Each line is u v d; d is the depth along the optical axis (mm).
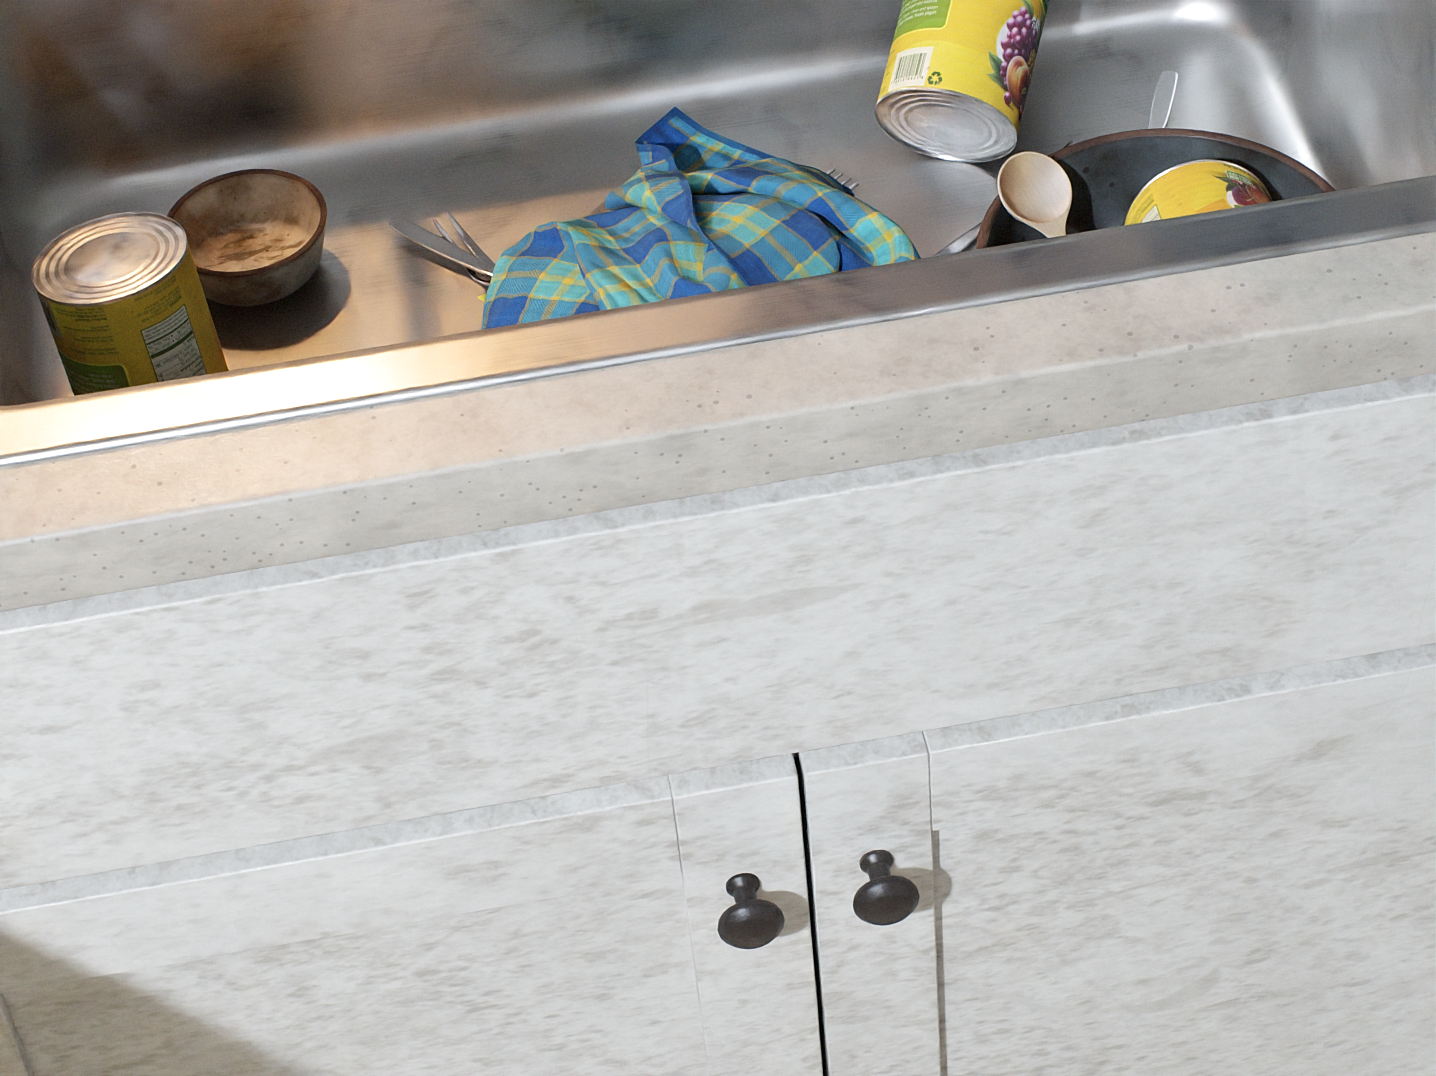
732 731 1360
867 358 1227
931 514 1284
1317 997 1591
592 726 1343
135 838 1346
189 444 1220
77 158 1664
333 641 1279
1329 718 1420
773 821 1407
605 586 1282
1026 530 1300
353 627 1275
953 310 1243
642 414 1214
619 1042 1520
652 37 1677
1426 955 1581
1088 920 1512
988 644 1347
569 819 1383
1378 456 1303
